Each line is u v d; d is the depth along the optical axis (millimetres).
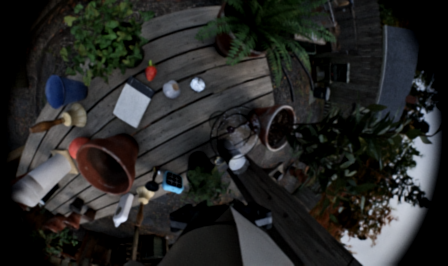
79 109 136
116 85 184
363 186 63
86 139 161
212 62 266
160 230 1677
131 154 198
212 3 633
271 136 300
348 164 113
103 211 266
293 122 301
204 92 293
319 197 3506
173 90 221
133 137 254
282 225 173
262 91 368
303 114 1946
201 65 259
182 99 277
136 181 303
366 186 58
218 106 327
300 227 148
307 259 81
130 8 58
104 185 148
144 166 299
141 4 397
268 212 96
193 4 580
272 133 295
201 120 323
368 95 966
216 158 388
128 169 158
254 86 347
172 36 195
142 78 210
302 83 1582
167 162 336
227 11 126
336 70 1164
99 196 249
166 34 189
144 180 315
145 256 1092
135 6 382
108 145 134
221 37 170
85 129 169
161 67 220
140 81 207
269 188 280
